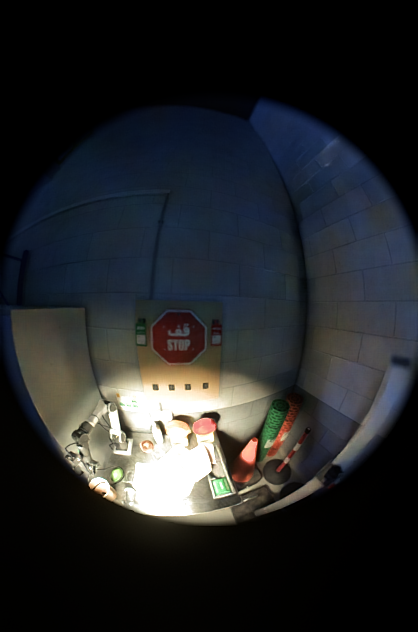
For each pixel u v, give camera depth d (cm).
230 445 74.8
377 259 27.8
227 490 19.4
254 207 74.3
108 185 45.3
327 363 62.4
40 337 17.5
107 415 47.1
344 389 43.0
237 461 51.5
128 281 56.0
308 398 70.1
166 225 59.8
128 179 49.3
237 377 72.6
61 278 42.1
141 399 57.4
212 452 46.1
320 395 60.1
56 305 41.3
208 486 22.6
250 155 75.6
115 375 53.6
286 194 85.6
